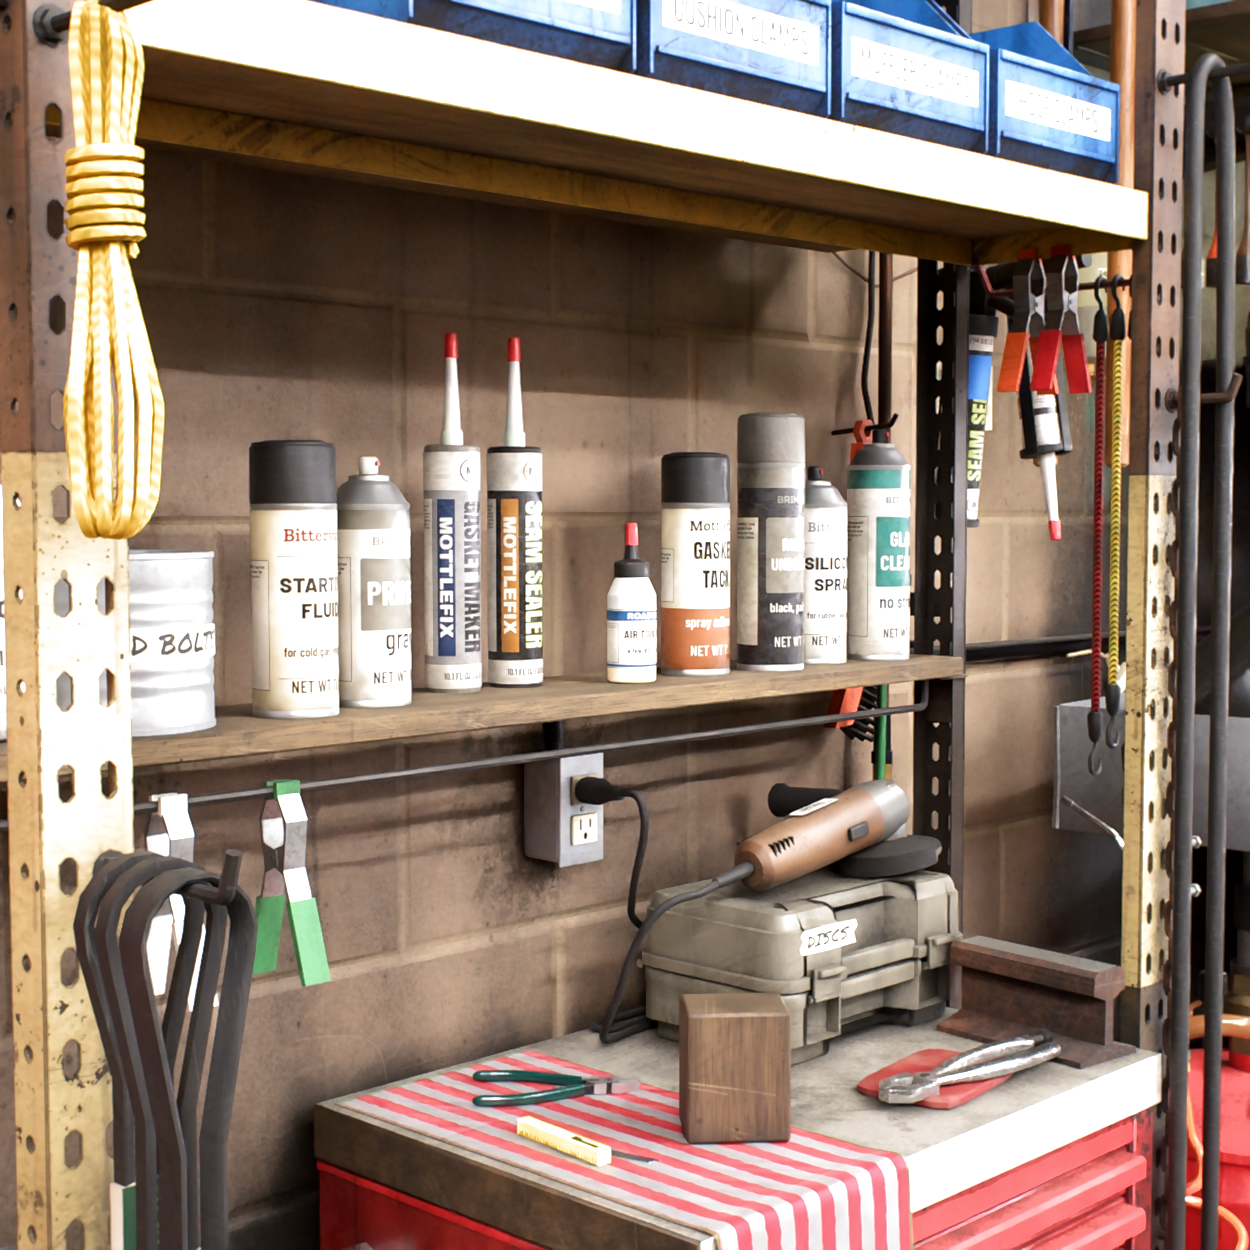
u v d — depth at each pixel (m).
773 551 1.890
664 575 1.860
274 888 1.479
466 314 1.842
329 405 1.729
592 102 1.319
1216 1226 1.921
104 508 0.989
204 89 1.314
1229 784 2.198
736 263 2.115
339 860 1.759
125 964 1.001
